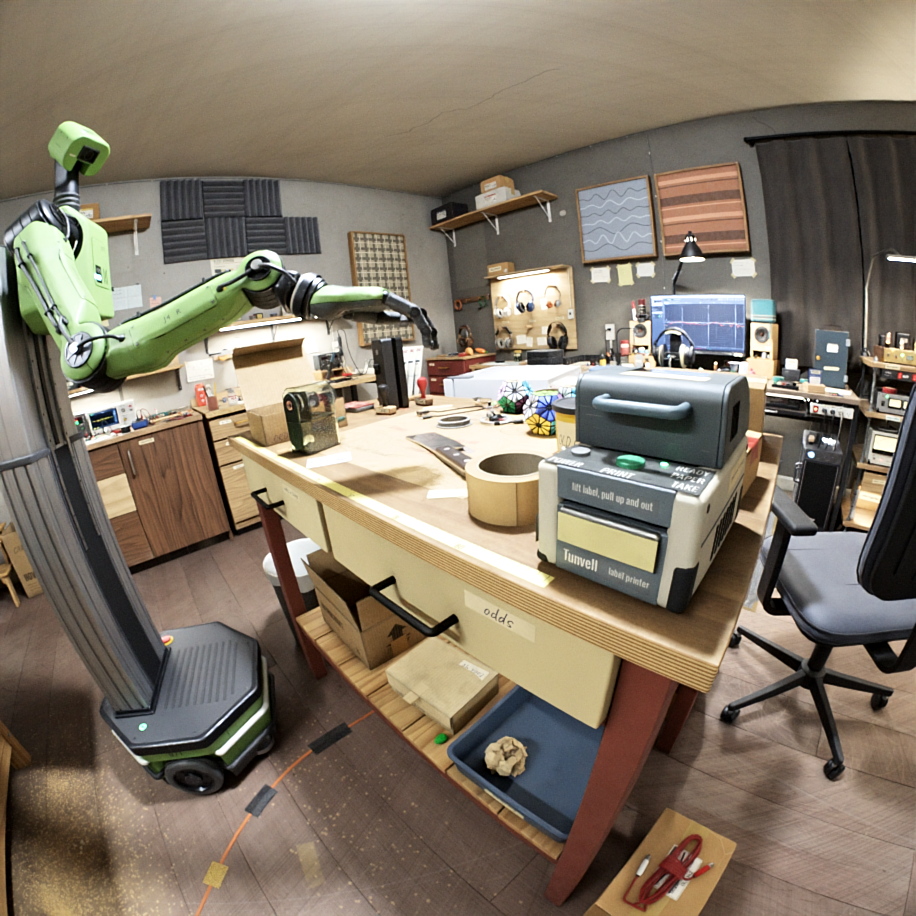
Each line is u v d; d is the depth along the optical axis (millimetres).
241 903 491
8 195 1298
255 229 2496
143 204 1949
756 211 1706
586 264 2726
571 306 2908
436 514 436
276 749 938
